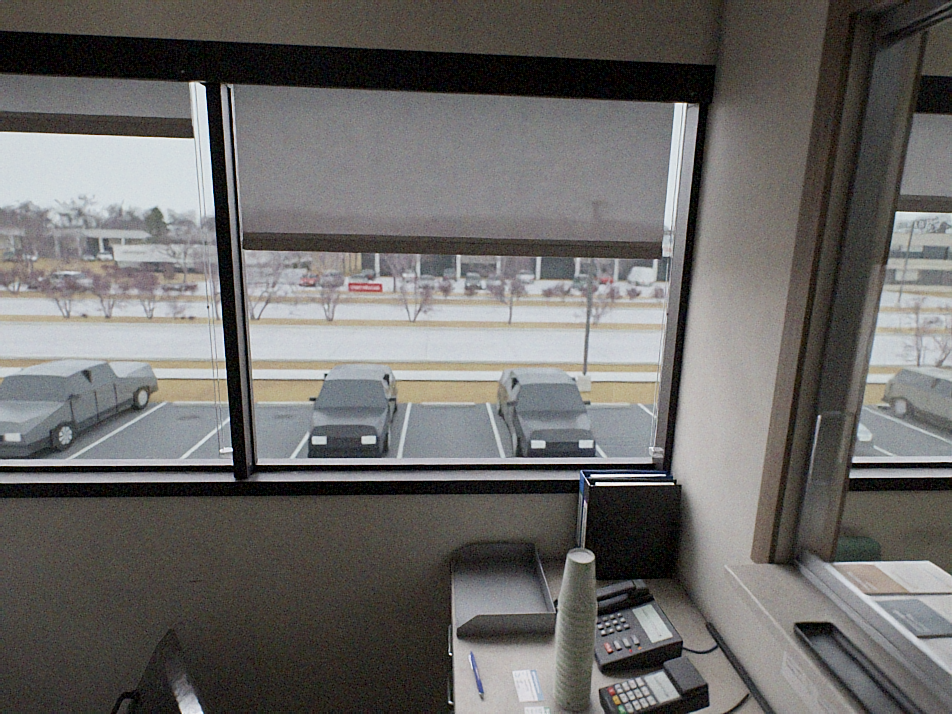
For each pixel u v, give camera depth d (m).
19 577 1.583
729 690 1.196
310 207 1.463
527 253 1.521
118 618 1.631
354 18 1.320
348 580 1.655
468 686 1.190
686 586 1.537
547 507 1.647
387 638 1.705
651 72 1.389
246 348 1.553
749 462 1.231
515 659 1.270
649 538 1.560
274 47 1.320
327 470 1.641
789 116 1.101
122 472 1.594
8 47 1.284
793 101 1.089
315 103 1.410
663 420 1.647
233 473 1.605
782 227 1.120
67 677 1.661
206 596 1.635
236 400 1.529
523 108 1.446
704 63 1.394
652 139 1.485
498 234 1.510
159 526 1.579
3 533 1.552
